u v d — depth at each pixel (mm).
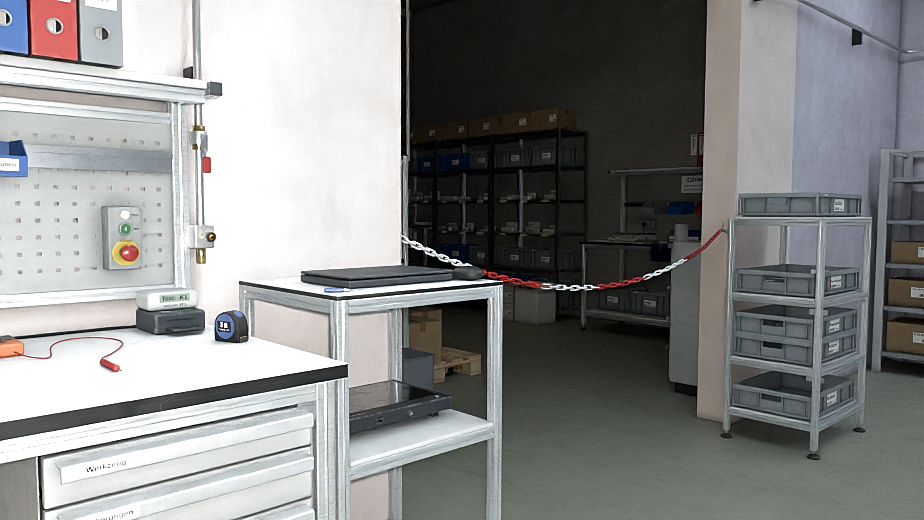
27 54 1353
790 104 4345
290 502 1324
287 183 2058
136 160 1736
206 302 1912
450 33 9526
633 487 3084
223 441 1183
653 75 7315
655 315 6856
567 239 8228
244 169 1966
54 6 1373
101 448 1085
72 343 1529
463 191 9452
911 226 5676
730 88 3922
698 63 6947
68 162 1634
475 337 6768
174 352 1437
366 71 2224
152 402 1098
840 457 3472
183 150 1808
